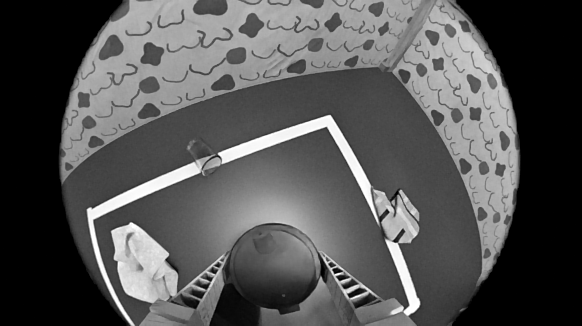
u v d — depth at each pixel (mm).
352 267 369
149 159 401
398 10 406
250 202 403
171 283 290
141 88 335
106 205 321
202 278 95
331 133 510
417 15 418
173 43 290
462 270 373
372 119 561
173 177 395
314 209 417
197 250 339
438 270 375
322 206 422
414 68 602
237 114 493
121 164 377
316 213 413
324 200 429
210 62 393
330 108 549
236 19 315
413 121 602
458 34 316
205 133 455
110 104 300
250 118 493
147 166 392
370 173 477
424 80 582
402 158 517
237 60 429
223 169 424
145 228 330
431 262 386
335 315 314
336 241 392
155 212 352
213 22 296
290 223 396
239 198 402
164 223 347
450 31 344
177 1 205
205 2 242
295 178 441
